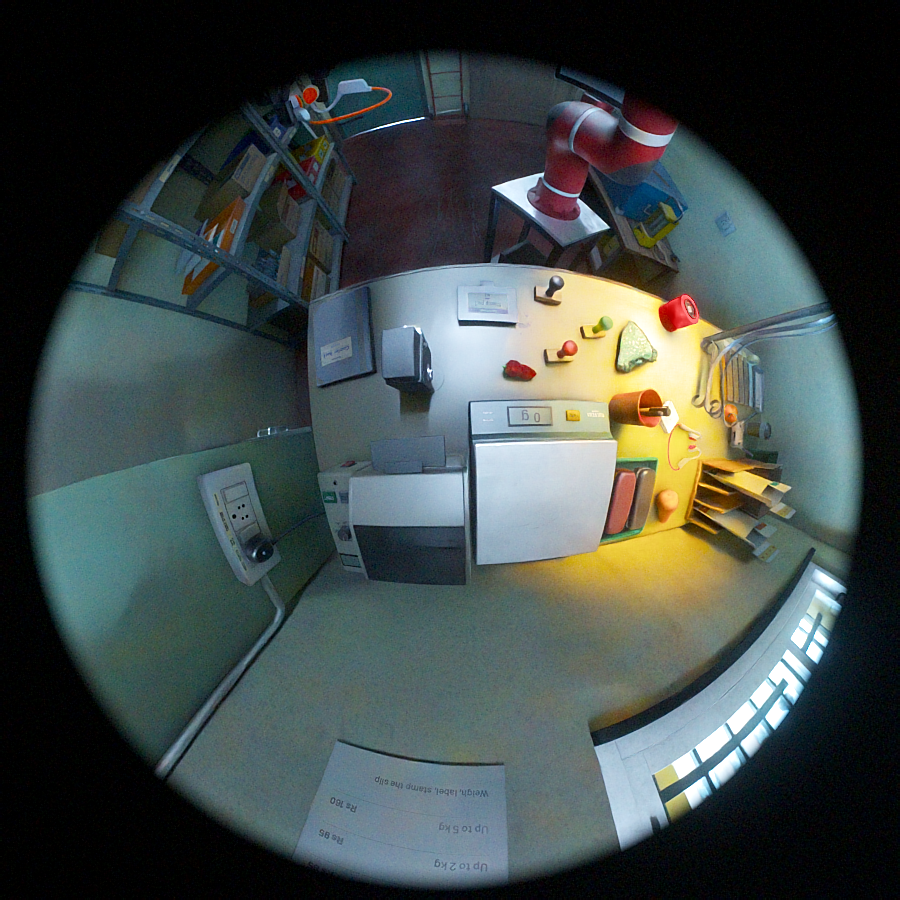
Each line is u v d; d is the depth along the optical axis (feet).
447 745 0.358
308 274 2.270
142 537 0.253
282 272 1.792
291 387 3.758
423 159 1.815
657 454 1.152
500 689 0.586
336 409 1.311
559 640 0.773
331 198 1.885
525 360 1.124
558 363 1.102
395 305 1.093
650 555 1.154
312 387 1.282
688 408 1.002
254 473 0.934
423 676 0.684
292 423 3.894
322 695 0.512
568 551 1.182
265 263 1.630
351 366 1.175
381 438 1.336
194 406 1.598
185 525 0.469
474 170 1.936
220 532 0.600
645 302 0.844
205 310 1.333
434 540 1.080
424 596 1.242
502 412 1.120
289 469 1.247
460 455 1.318
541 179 0.711
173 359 1.100
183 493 0.479
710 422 0.976
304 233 1.674
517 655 0.749
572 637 0.766
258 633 0.704
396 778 0.213
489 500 1.136
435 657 0.791
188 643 0.291
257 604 0.777
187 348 1.268
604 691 0.424
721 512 0.806
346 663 0.715
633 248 1.355
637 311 0.886
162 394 1.059
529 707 0.473
